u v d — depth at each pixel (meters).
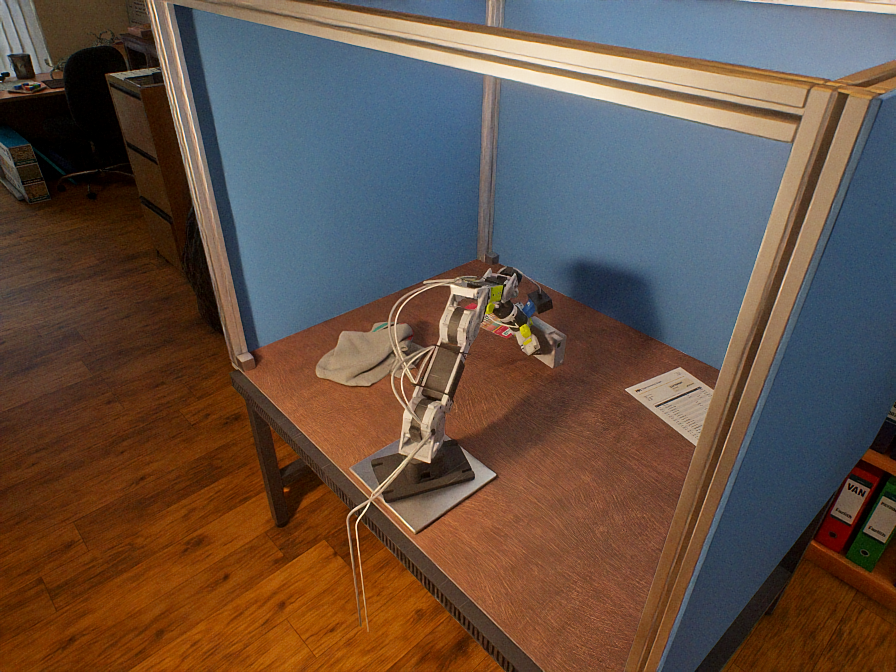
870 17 1.195
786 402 0.601
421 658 1.758
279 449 2.448
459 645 1.791
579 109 1.768
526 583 1.172
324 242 1.804
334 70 1.593
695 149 1.555
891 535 1.863
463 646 1.788
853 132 0.417
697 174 1.575
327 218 1.775
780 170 1.422
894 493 1.756
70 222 4.257
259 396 1.629
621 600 1.144
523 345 1.681
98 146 5.037
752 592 1.117
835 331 0.614
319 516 2.174
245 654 1.763
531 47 0.588
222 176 1.513
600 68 0.541
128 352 2.986
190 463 2.380
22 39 4.754
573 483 1.383
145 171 3.385
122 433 2.515
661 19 1.498
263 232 1.655
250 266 1.673
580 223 1.919
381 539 1.299
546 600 1.143
